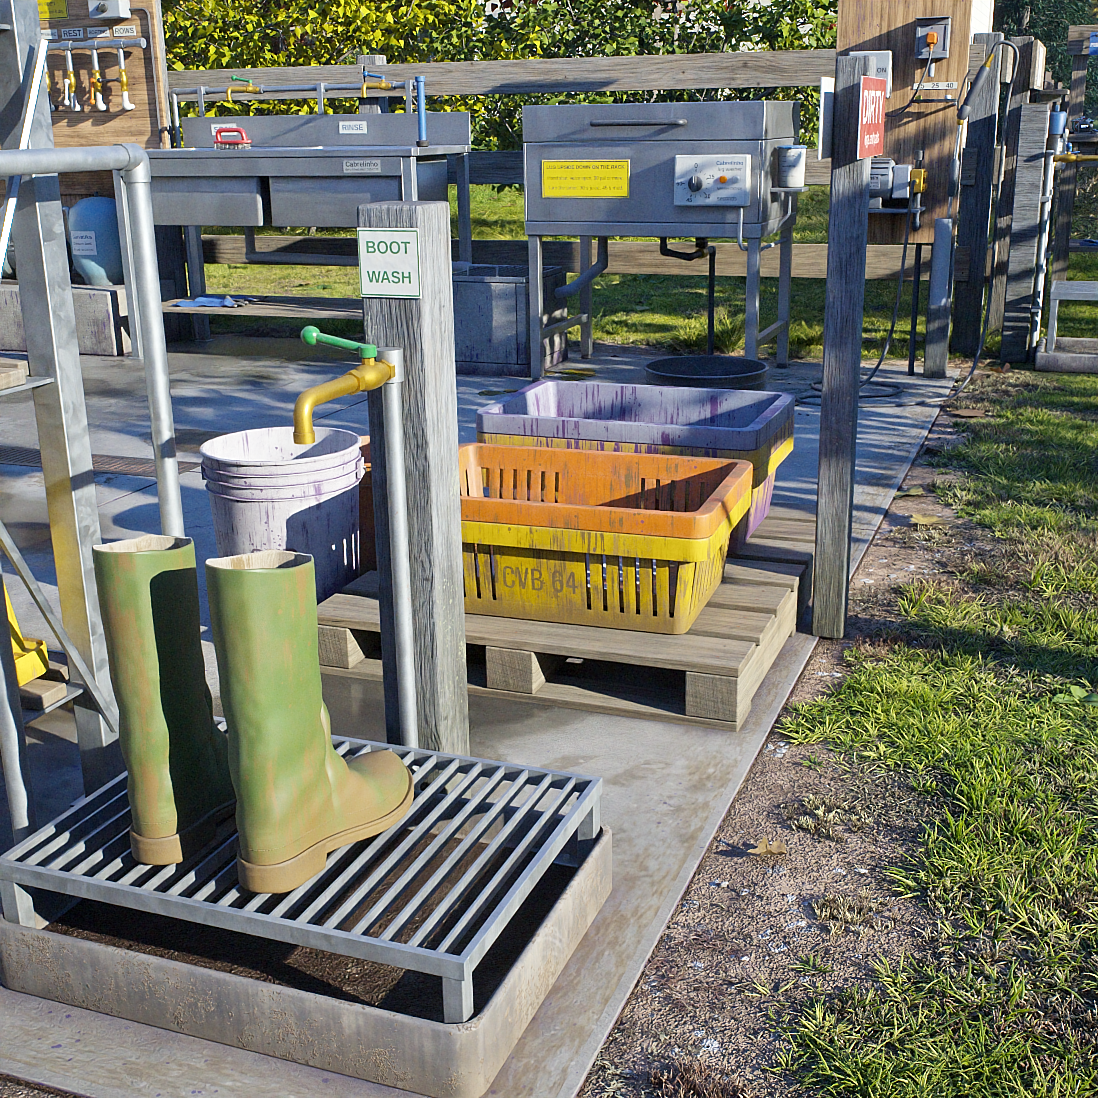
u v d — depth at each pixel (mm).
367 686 2432
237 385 5265
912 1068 1420
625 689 2365
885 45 4878
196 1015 1496
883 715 2256
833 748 2166
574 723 2274
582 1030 1506
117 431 4509
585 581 2349
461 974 1369
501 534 2347
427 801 1720
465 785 1746
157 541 1554
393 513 1779
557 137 4899
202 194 5623
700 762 2129
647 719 2282
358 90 6202
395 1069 1414
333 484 2598
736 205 4692
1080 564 3013
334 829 1553
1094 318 6509
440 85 6056
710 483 2598
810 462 3949
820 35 9899
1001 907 1719
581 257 5589
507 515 2334
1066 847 1845
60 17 6108
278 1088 1426
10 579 3050
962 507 3468
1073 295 5179
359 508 2945
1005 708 2293
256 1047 1477
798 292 7542
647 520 2254
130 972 1514
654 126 4765
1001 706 2281
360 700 2374
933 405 4685
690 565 2282
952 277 5073
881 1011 1521
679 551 2250
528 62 5886
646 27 10957
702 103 4684
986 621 2671
